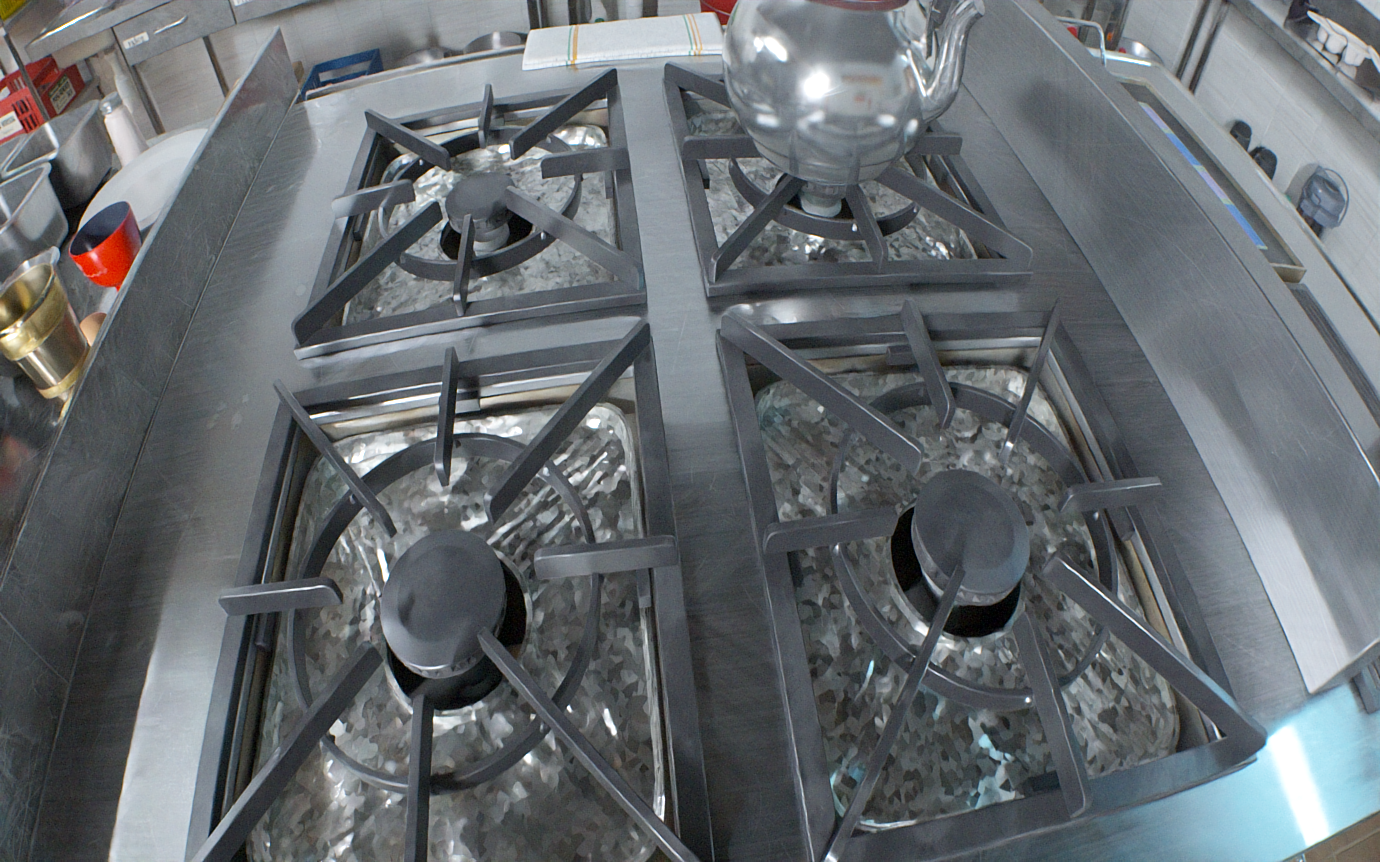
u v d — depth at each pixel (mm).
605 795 478
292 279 716
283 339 665
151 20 1617
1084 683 497
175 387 645
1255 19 1334
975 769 472
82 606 506
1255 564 482
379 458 637
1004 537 504
